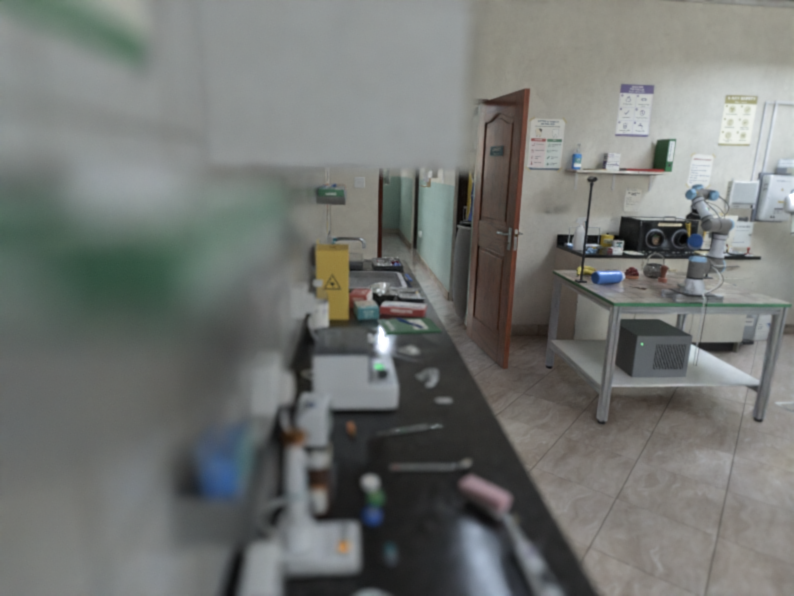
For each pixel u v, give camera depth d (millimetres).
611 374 3014
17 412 127
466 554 813
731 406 3377
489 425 1226
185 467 507
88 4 318
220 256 180
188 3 516
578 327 4202
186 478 510
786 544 2117
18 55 253
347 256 1987
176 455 134
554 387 3602
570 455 2741
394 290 2552
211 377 134
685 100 4372
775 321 3045
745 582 1913
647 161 4467
